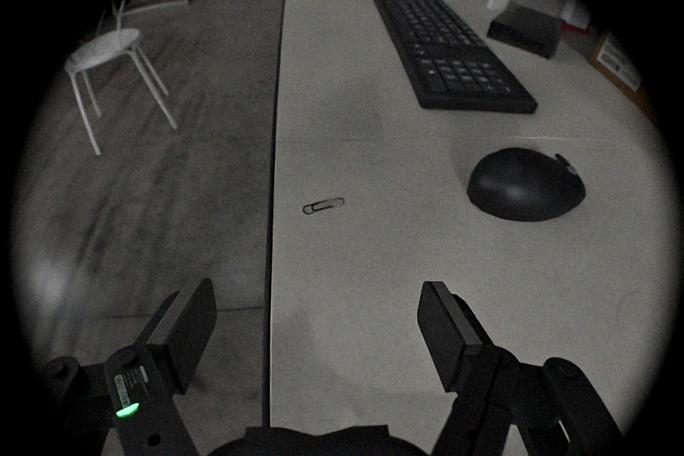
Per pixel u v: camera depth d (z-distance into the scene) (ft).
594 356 0.536
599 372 0.517
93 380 0.223
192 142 4.604
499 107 0.985
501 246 0.681
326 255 0.647
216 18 8.062
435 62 1.082
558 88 1.189
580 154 0.914
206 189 4.027
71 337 2.764
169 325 0.277
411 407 0.483
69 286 3.092
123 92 5.543
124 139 4.635
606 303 0.604
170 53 6.605
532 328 0.569
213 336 2.900
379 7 1.533
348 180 0.783
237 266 3.365
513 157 0.680
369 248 0.662
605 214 0.762
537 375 0.261
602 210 0.770
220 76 5.883
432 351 0.353
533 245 0.687
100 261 3.306
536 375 0.261
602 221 0.746
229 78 5.834
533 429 0.258
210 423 2.453
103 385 0.221
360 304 0.585
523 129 0.970
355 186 0.771
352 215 0.715
